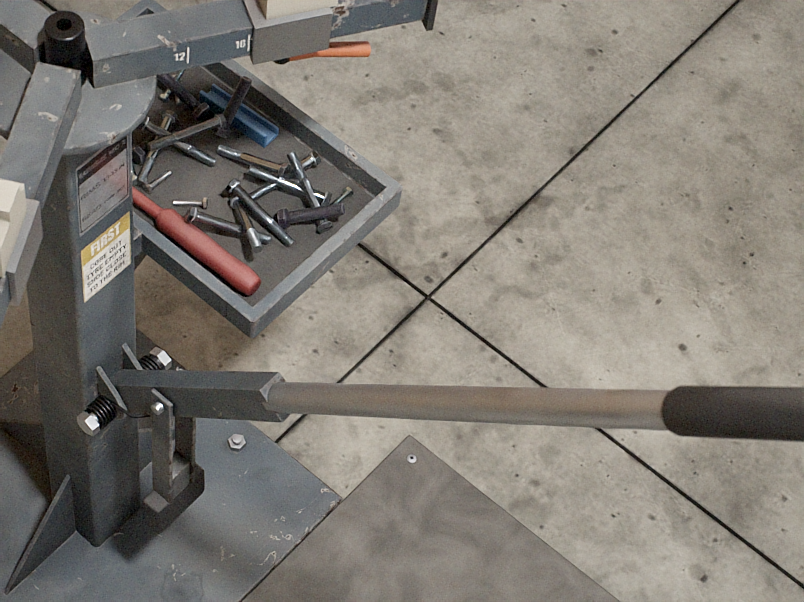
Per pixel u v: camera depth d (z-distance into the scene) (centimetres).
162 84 182.2
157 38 145.5
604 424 122.8
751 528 223.0
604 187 248.3
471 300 236.3
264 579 211.9
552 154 250.3
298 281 168.4
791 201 250.6
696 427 114.9
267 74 252.4
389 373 229.2
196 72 183.4
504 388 132.3
